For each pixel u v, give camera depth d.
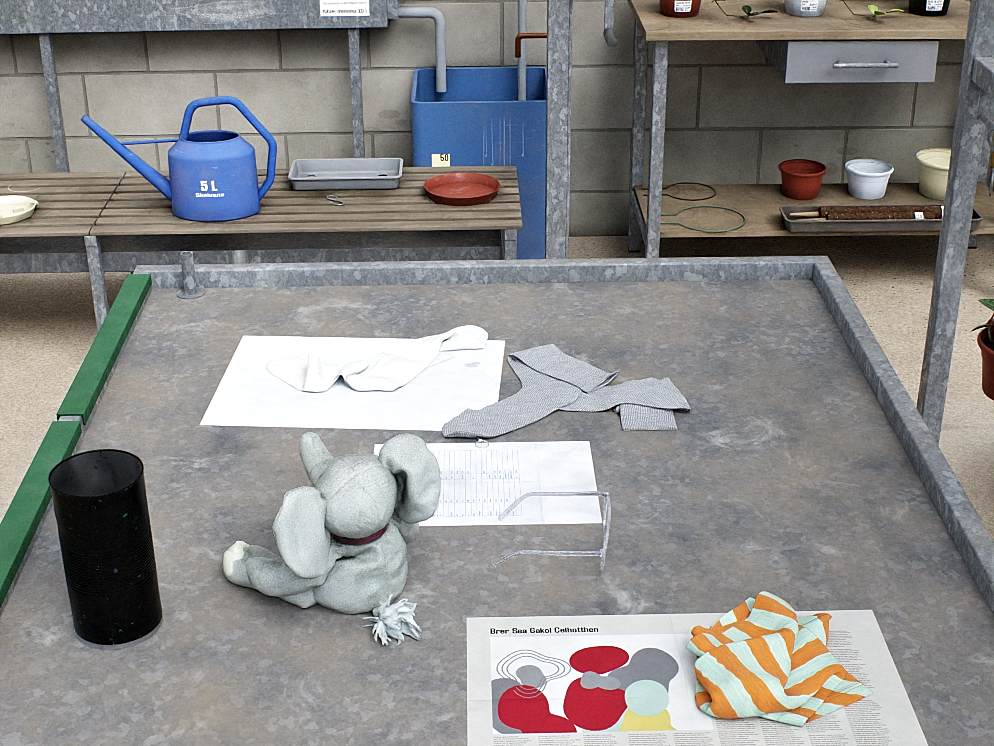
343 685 1.570
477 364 2.256
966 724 1.503
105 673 1.589
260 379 2.216
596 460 1.993
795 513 1.869
